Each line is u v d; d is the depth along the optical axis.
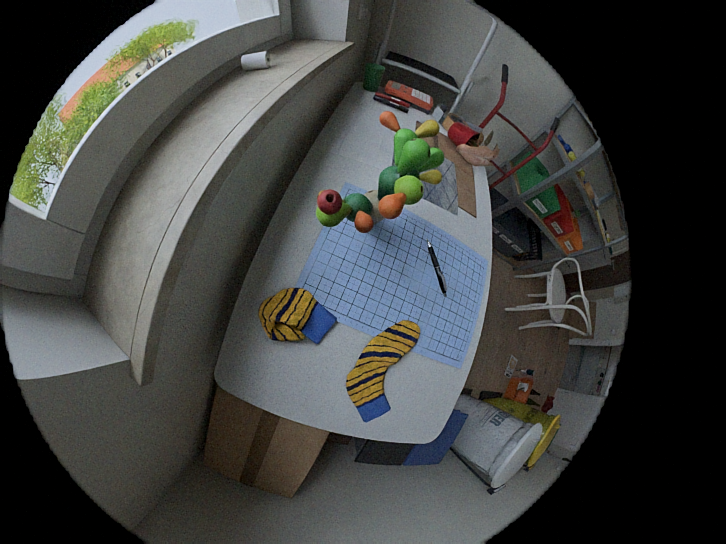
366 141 0.394
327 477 0.461
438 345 0.311
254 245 0.429
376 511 0.282
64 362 0.052
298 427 0.359
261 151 0.279
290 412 0.296
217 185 0.185
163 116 0.180
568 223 0.387
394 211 0.150
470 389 0.908
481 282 0.331
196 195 0.168
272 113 0.207
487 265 0.340
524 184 0.518
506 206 0.645
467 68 0.300
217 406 0.366
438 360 0.306
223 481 0.307
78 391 0.056
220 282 0.330
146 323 0.146
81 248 0.135
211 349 0.365
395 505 0.303
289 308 0.301
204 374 0.353
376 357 0.295
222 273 0.327
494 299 1.045
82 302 0.142
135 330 0.144
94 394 0.076
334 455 0.611
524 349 0.956
